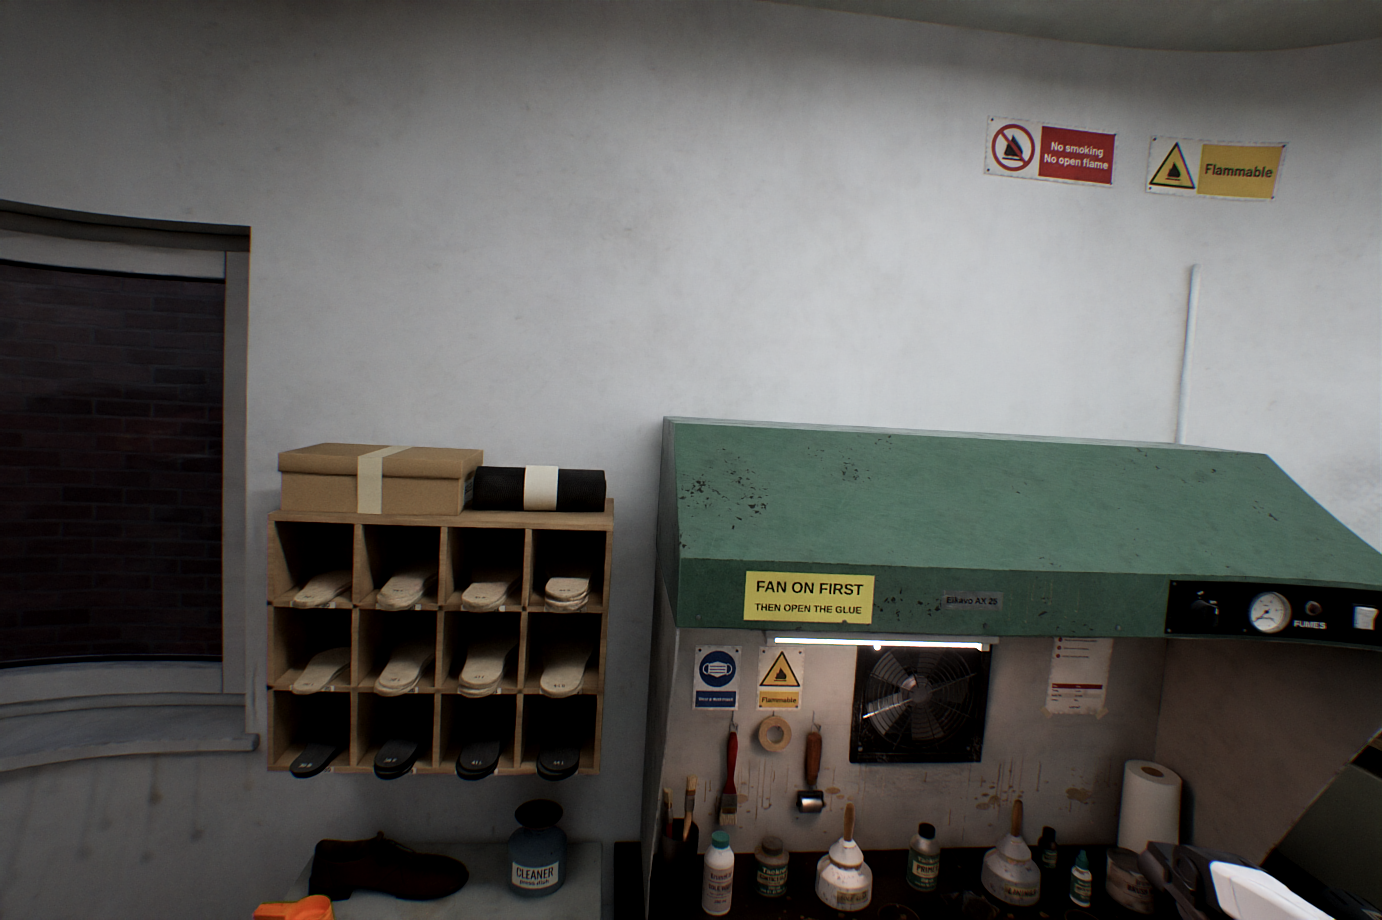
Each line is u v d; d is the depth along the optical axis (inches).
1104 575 45.31
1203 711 61.36
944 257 63.46
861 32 61.10
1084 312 65.25
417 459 50.19
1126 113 64.15
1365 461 69.37
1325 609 46.97
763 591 43.04
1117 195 64.68
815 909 56.42
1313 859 66.47
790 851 63.45
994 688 64.22
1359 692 50.66
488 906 54.68
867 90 61.56
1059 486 51.03
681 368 61.83
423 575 52.80
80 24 55.19
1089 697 65.23
